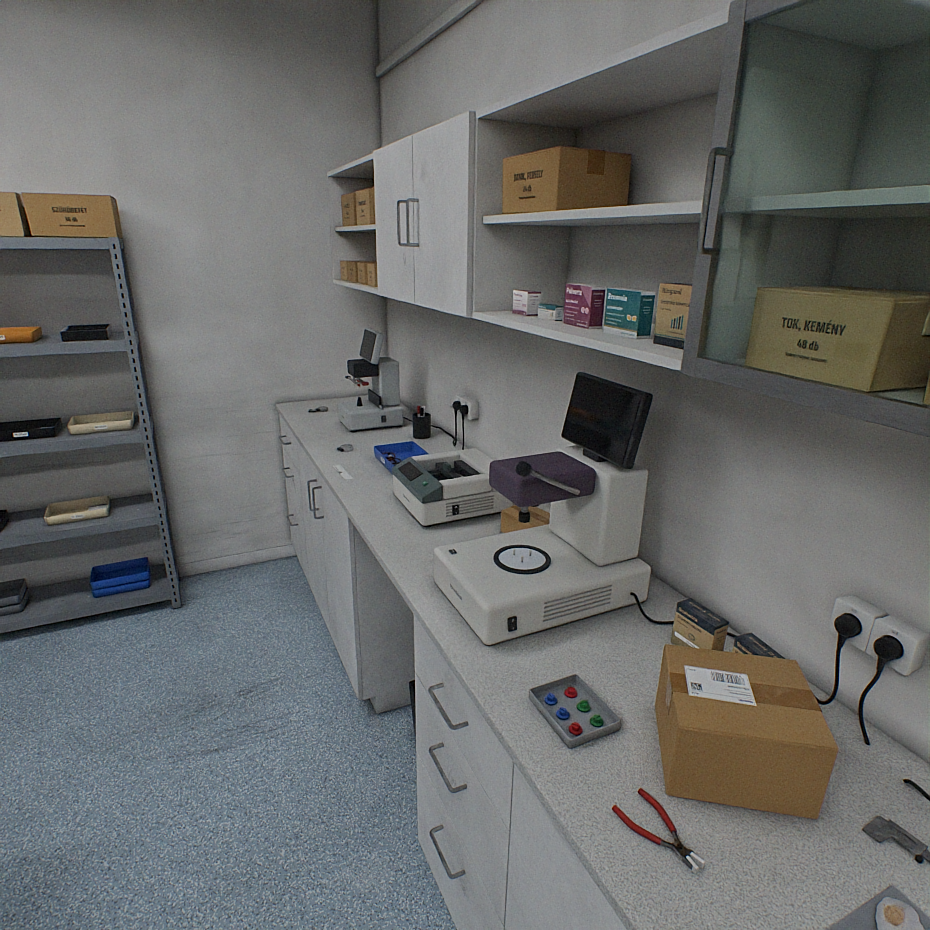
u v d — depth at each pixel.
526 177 1.396
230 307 2.950
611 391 1.356
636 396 1.285
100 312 2.726
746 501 1.283
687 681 0.976
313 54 2.759
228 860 1.768
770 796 0.899
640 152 1.401
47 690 2.421
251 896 1.671
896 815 0.907
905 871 0.824
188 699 2.390
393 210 2.041
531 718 1.087
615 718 1.071
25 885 1.683
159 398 2.944
